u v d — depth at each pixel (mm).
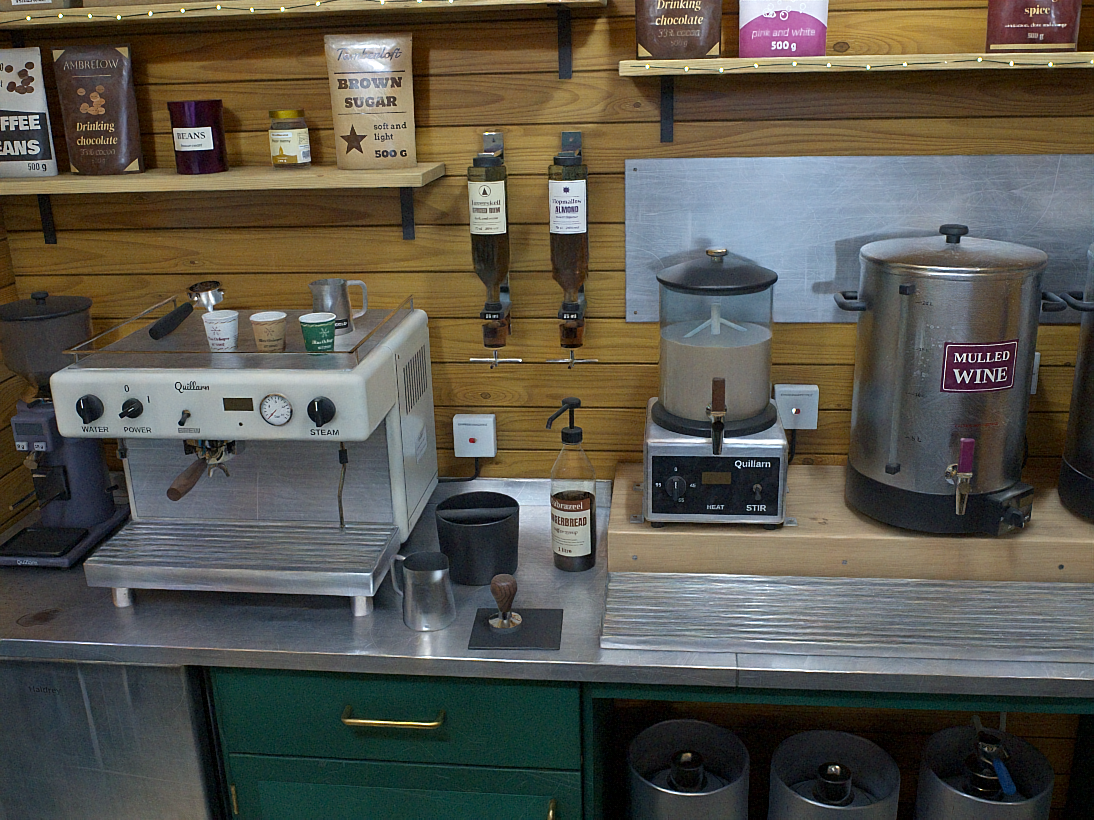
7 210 2193
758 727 2388
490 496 2017
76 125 2000
